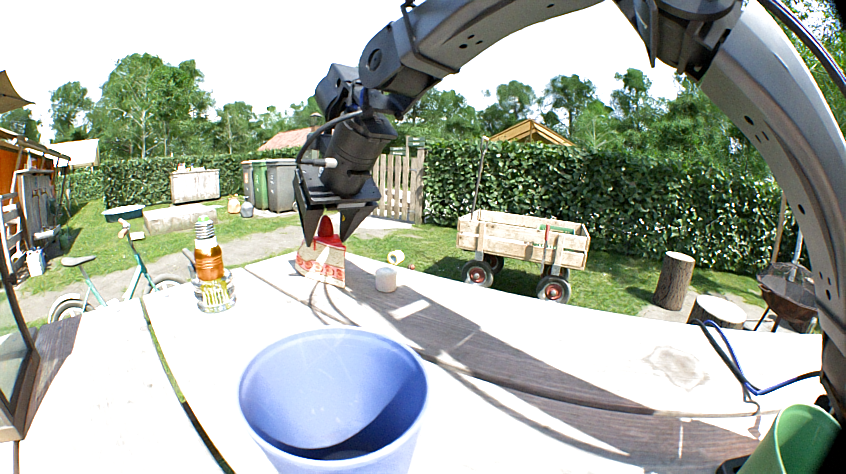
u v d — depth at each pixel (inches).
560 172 120.98
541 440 5.43
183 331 8.96
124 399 4.45
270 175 188.90
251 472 4.11
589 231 119.27
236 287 13.91
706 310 26.93
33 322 22.05
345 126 10.81
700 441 2.98
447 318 12.48
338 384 4.98
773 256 39.61
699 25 2.04
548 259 65.49
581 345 9.58
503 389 7.72
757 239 59.38
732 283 63.24
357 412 5.11
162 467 3.12
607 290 76.20
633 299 68.00
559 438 5.35
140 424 3.97
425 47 7.36
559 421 5.97
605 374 7.53
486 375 8.57
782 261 47.21
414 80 9.53
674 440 3.62
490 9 5.83
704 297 31.15
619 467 3.72
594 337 9.98
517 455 5.09
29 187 42.09
